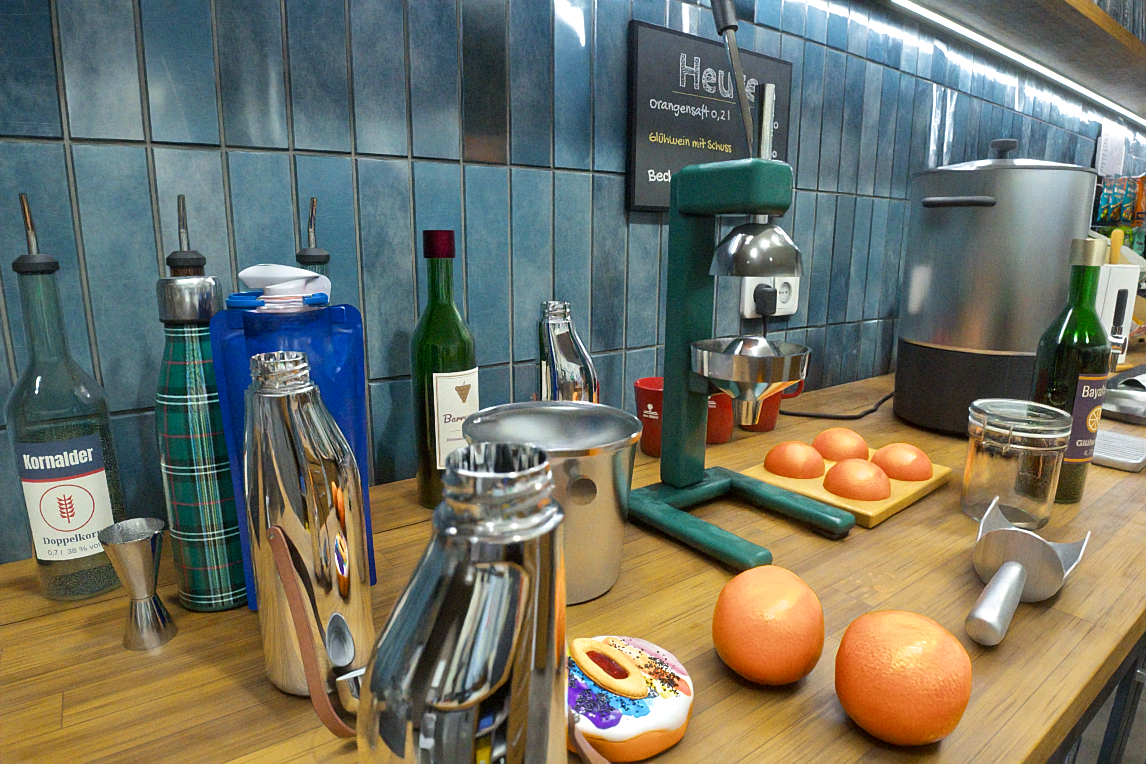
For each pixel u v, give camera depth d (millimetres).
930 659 354
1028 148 1722
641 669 411
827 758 370
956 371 957
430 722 189
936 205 909
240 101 632
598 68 869
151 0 573
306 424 383
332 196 701
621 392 1000
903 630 371
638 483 803
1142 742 1025
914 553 619
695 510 723
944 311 956
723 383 609
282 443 377
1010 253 889
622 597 546
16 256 551
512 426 614
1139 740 1029
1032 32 1325
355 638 424
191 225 628
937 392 984
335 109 686
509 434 613
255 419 376
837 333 1317
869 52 1215
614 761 364
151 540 455
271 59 641
